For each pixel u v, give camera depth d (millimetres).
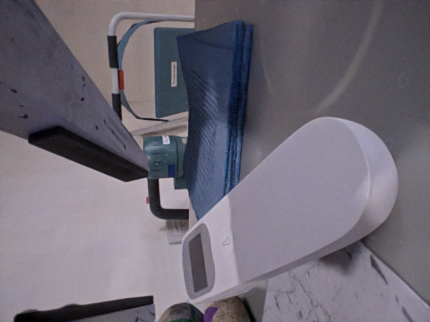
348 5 109
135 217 879
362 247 106
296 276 151
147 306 75
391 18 91
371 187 76
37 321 50
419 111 84
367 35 101
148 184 756
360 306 108
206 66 264
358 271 108
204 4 305
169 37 1298
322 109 127
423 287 86
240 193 130
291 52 148
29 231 797
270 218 111
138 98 2014
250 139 205
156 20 1275
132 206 927
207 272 157
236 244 131
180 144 714
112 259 725
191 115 341
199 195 284
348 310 115
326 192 88
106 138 71
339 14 113
